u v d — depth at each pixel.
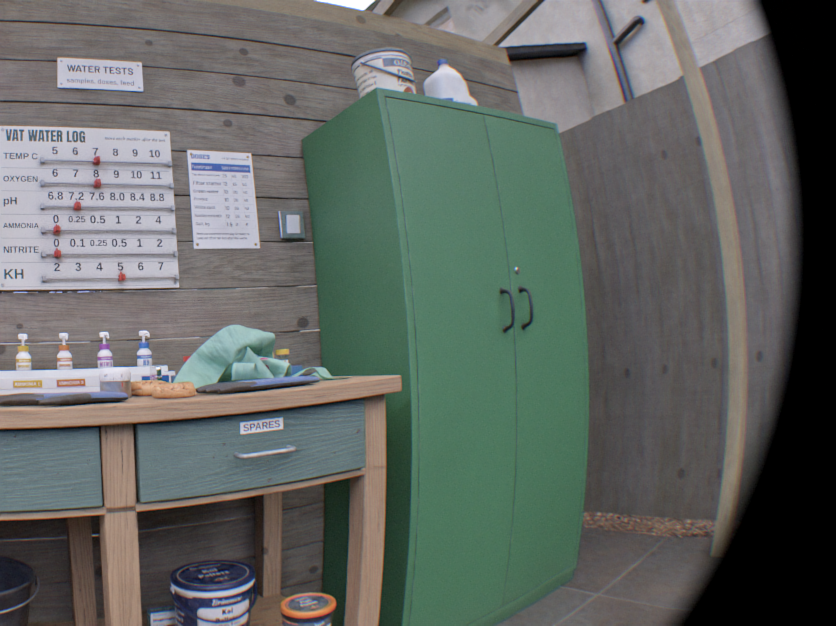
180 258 1.785
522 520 1.404
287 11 2.091
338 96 2.034
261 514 1.619
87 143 1.773
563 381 1.528
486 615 1.321
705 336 1.458
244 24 2.001
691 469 1.414
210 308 1.779
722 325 1.374
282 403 1.113
